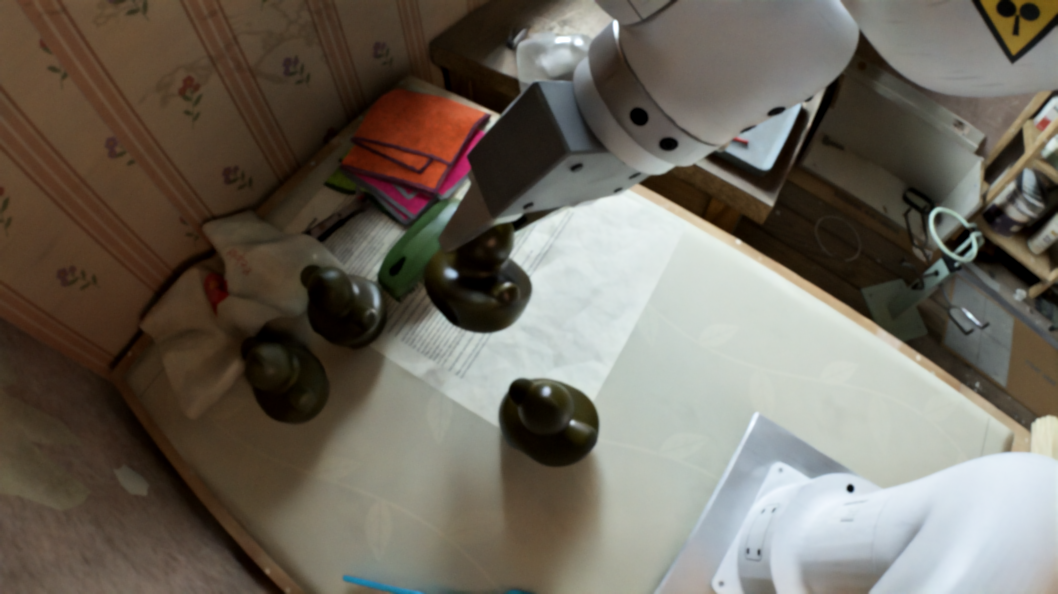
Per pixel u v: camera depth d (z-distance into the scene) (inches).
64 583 7.20
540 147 8.82
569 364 18.96
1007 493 6.02
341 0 21.54
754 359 18.87
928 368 18.33
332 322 18.09
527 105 8.80
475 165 10.33
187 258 21.66
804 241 58.77
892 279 56.04
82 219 15.67
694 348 19.16
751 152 23.81
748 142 24.14
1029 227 54.48
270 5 18.47
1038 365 49.12
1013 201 49.32
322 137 25.74
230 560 15.37
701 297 20.19
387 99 24.61
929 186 60.24
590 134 8.85
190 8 15.41
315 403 16.79
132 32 13.90
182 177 19.29
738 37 6.28
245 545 15.65
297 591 14.98
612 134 8.68
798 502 13.14
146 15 14.01
